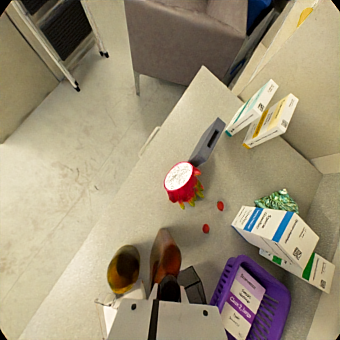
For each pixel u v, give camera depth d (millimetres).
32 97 1197
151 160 454
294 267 369
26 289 1118
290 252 303
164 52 942
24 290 1116
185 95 499
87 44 1240
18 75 1043
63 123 1290
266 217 369
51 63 1181
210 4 975
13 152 1205
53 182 1225
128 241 417
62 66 1162
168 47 908
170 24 792
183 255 438
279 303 410
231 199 483
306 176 542
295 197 524
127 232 419
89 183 1269
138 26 827
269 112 445
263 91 380
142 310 175
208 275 443
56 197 1216
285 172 530
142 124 1406
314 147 611
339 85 428
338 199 468
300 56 432
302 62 439
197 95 506
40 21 934
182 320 168
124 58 1452
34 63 1085
